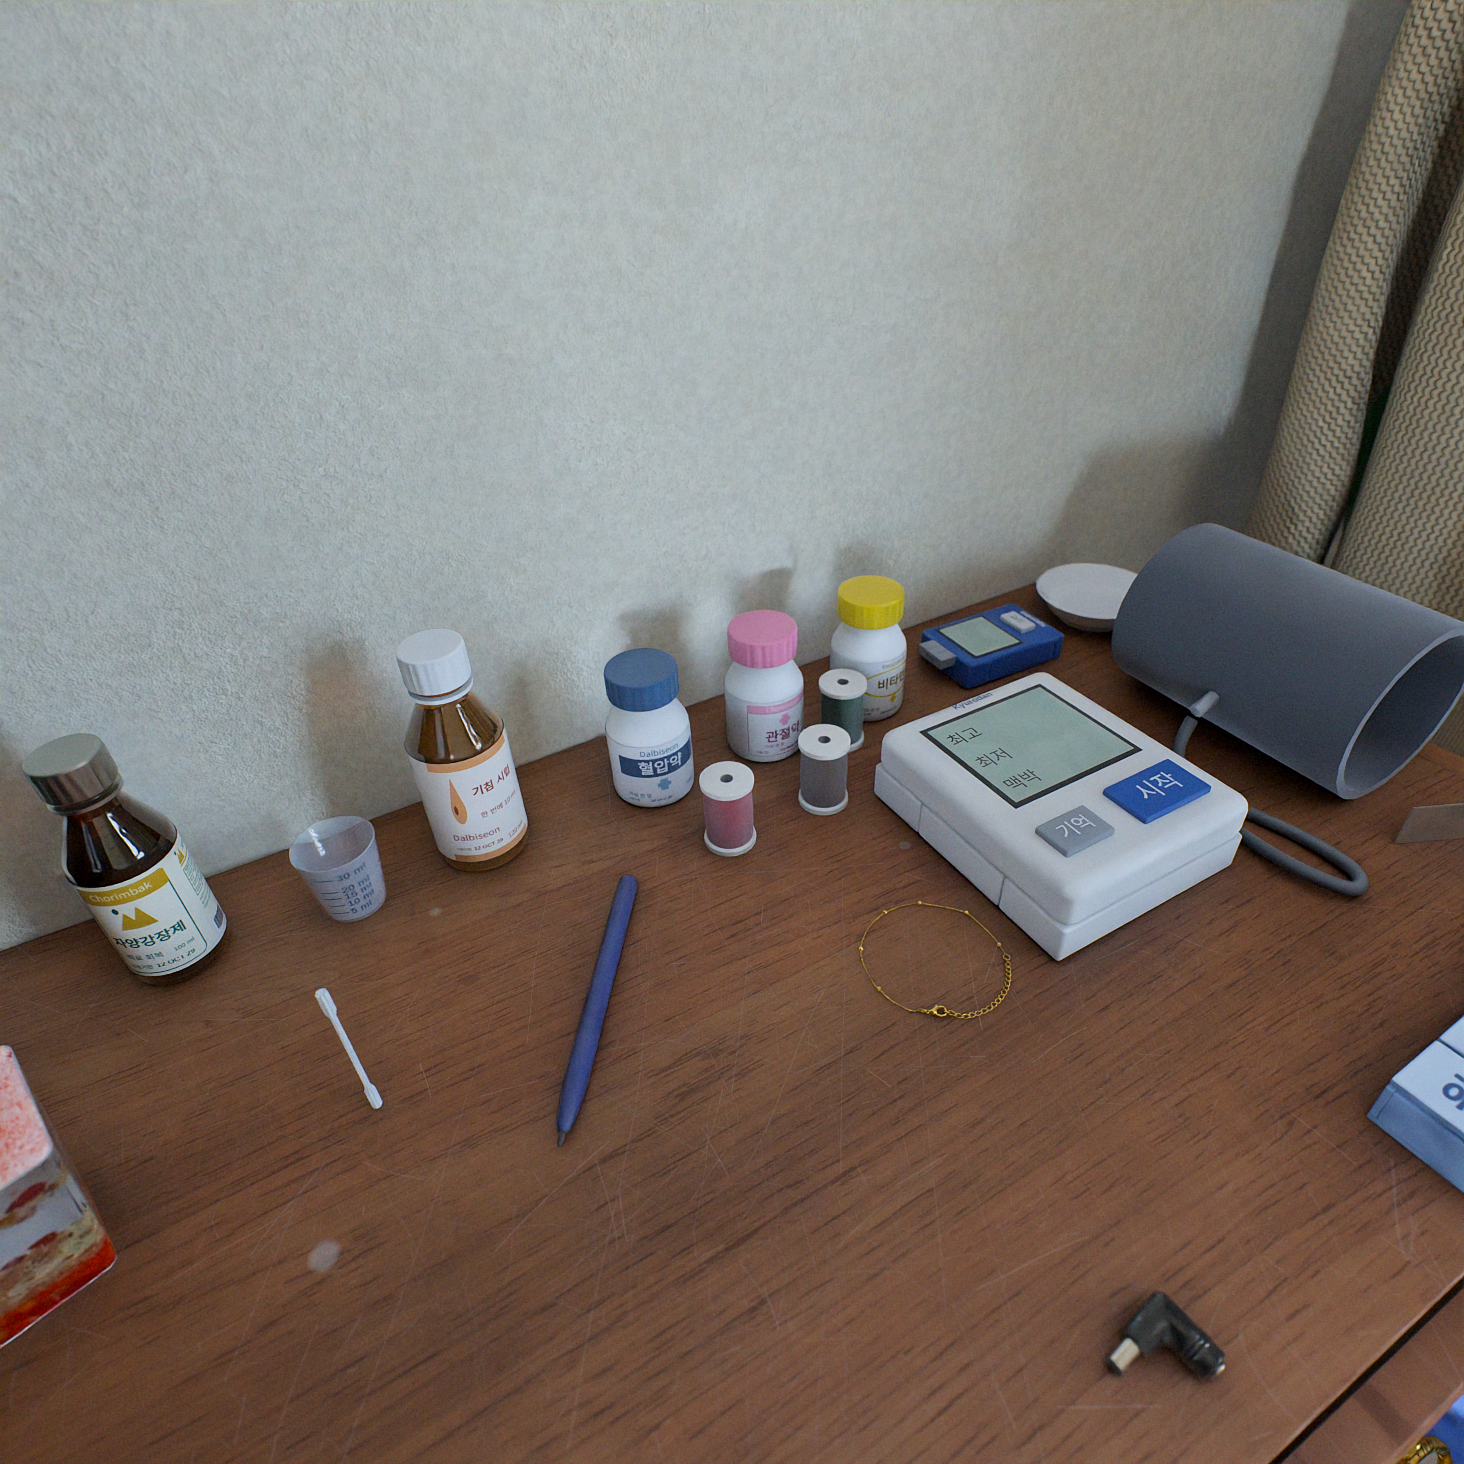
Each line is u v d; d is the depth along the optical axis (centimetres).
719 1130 35.9
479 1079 38.1
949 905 44.6
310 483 41.5
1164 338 64.3
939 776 45.5
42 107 31.2
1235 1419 27.7
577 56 38.2
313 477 41.4
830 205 47.1
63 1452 28.4
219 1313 31.4
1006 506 65.0
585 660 53.8
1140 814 42.1
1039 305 57.2
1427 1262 31.0
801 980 41.4
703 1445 27.8
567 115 39.1
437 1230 33.3
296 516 41.9
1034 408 61.5
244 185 35.0
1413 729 50.4
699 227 44.3
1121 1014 39.3
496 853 47.2
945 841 46.2
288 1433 28.5
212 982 42.9
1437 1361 30.3
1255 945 41.9
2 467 35.7
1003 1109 36.0
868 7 43.0
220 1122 37.1
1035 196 53.0
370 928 45.1
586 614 52.3
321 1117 37.1
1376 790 49.8
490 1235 33.1
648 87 40.1
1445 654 48.4
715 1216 33.2
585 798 52.3
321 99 34.8
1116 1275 31.1
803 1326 30.3
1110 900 40.7
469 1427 28.4
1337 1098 35.8
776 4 41.0
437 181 38.0
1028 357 58.9
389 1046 39.6
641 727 48.3
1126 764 45.5
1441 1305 34.3
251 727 45.9
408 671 41.4
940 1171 34.2
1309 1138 34.6
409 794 52.5
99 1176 35.5
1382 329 60.3
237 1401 29.3
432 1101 37.4
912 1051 38.3
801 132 44.4
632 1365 29.6
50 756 36.9
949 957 42.1
